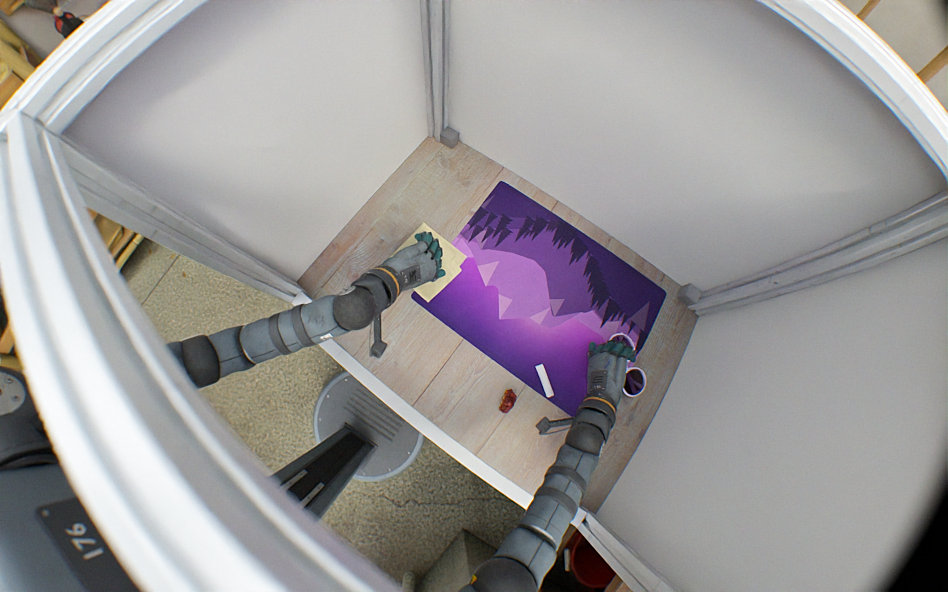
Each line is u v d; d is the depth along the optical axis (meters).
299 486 0.582
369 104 0.573
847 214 0.271
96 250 0.127
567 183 0.696
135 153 0.278
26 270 0.098
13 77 0.664
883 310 0.207
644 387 0.585
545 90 0.535
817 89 0.222
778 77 0.252
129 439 0.070
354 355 0.670
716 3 0.249
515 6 0.434
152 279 1.598
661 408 0.569
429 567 1.055
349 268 0.740
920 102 0.083
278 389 1.363
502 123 0.684
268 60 0.351
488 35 0.514
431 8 0.493
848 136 0.220
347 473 0.764
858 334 0.234
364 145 0.643
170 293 1.561
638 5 0.317
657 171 0.497
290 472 0.613
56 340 0.090
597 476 0.544
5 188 0.116
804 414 0.260
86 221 0.138
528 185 0.787
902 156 0.170
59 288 0.088
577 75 0.466
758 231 0.416
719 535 0.263
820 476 0.191
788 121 0.275
